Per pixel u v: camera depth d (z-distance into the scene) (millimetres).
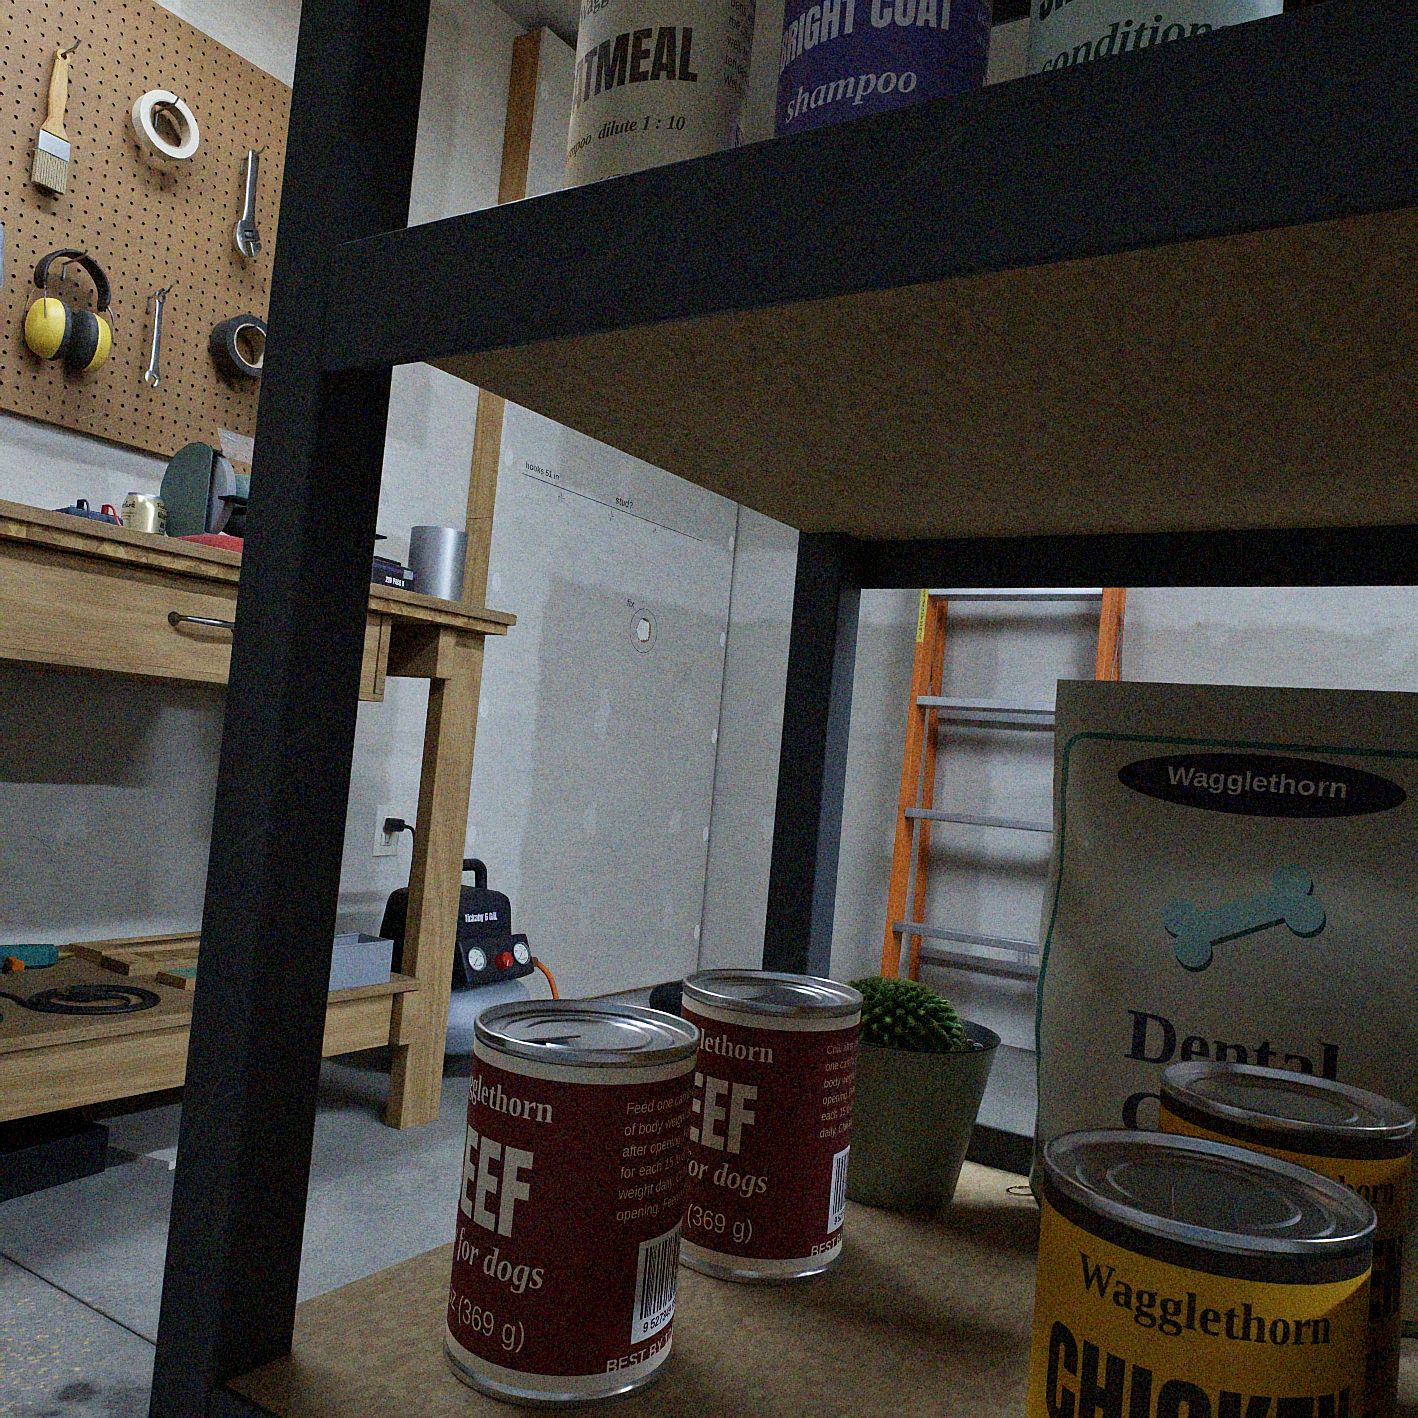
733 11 409
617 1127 365
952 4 367
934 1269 486
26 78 1925
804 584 686
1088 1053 521
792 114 386
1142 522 588
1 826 1974
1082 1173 299
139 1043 1597
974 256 252
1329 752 500
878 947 3309
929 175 260
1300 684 2792
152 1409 367
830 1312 439
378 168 383
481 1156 374
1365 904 471
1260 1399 255
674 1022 423
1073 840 543
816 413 456
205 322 2213
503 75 2873
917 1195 549
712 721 3613
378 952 1925
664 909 3445
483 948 2331
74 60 1988
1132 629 3012
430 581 2044
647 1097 370
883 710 3365
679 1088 382
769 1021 462
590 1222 362
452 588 2062
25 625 1434
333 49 378
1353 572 557
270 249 2323
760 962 3507
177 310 2165
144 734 2179
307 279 375
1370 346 345
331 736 379
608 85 412
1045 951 546
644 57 406
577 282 313
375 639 1891
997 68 2916
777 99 400
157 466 2175
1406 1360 442
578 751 3077
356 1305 412
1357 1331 265
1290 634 2813
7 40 1898
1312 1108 380
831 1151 470
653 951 3408
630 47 408
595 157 413
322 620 373
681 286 294
